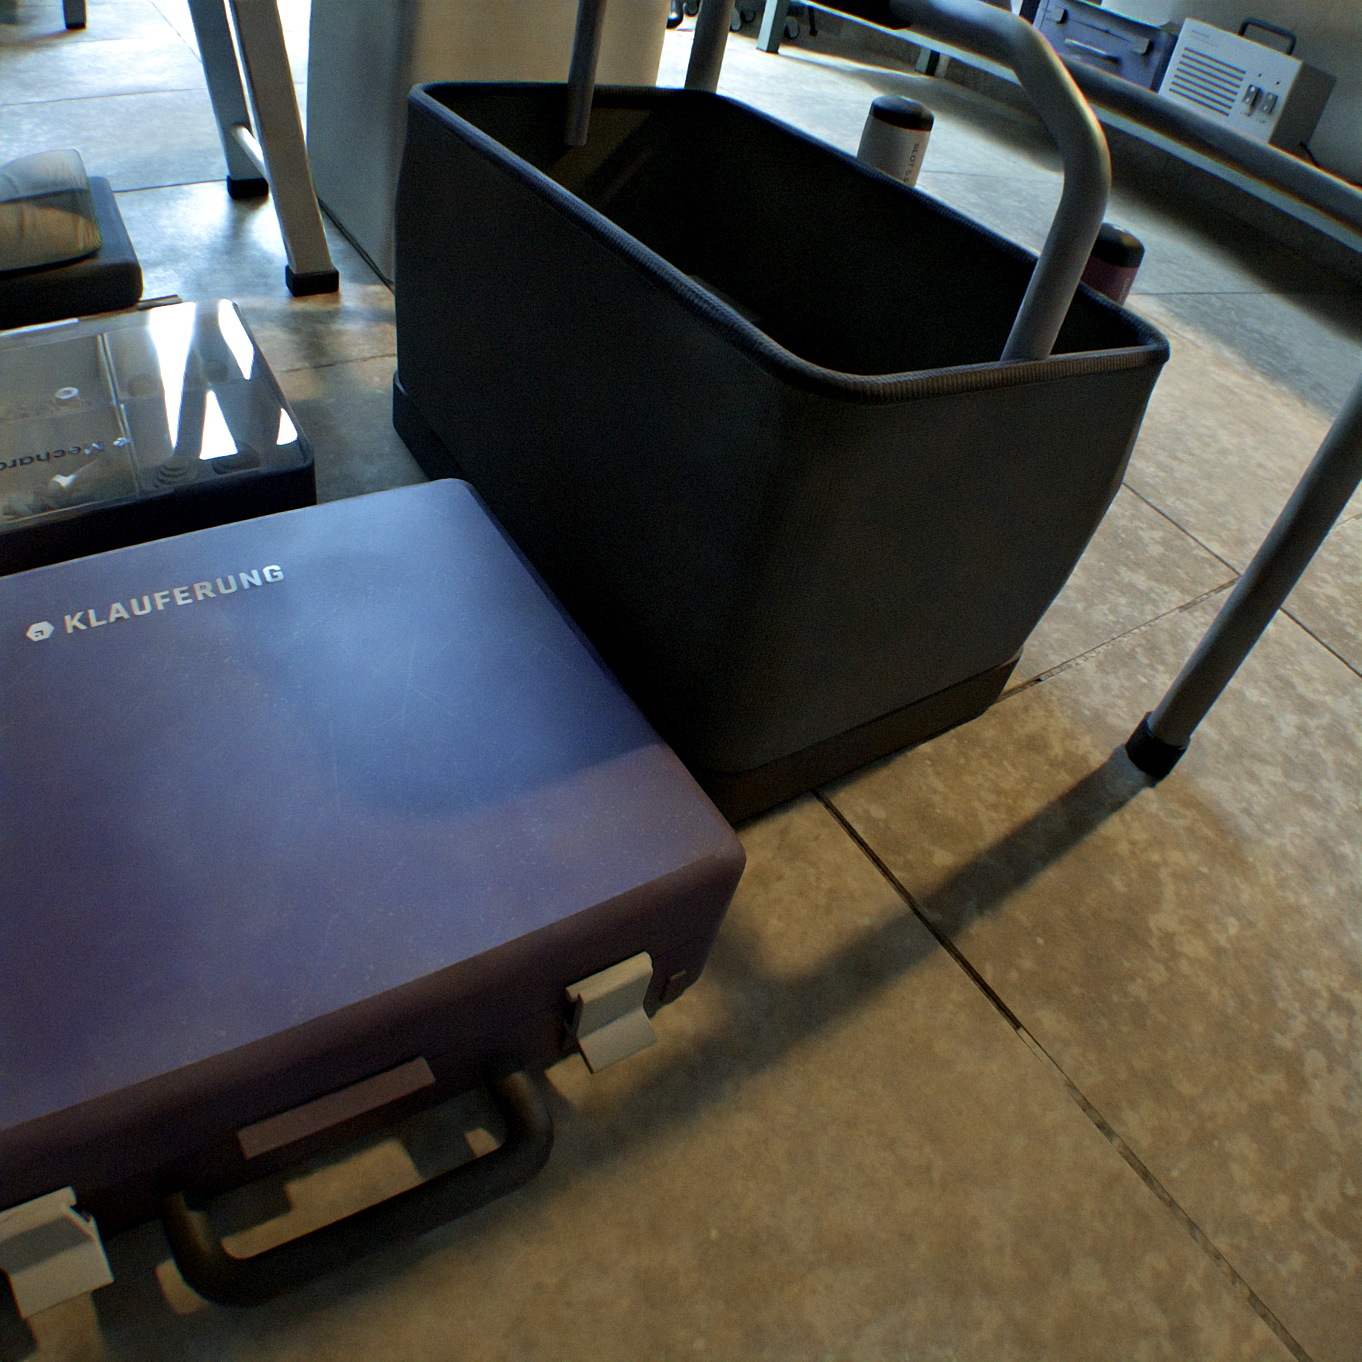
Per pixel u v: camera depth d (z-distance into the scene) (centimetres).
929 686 45.1
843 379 28.4
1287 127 138.2
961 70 244.5
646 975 30.1
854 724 43.2
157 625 33.3
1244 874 46.0
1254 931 43.2
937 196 135.9
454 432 52.0
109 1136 20.8
